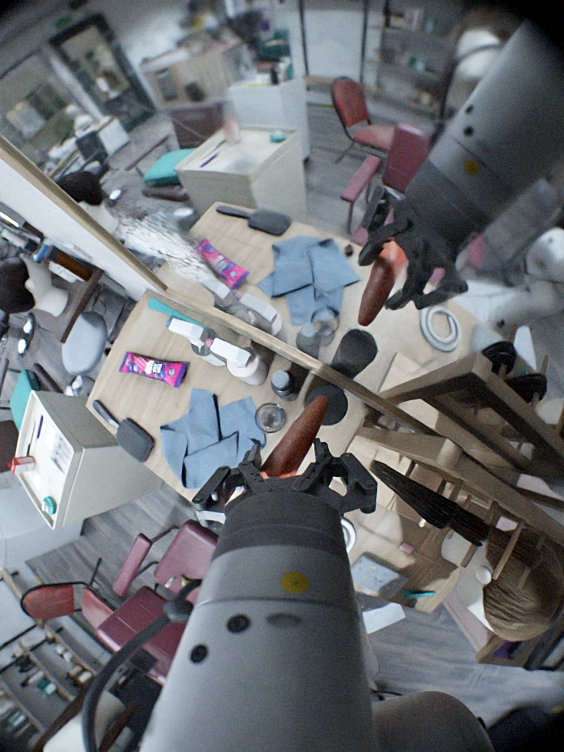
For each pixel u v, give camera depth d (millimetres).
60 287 792
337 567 84
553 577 110
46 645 911
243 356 382
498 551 224
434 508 166
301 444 237
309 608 60
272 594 66
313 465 190
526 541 185
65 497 606
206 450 532
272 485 183
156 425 587
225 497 201
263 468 246
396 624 981
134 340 634
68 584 995
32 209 307
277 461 238
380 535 456
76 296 752
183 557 871
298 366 544
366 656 287
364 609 534
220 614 60
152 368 571
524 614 111
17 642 725
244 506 128
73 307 746
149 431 589
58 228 396
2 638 648
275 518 109
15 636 757
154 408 594
